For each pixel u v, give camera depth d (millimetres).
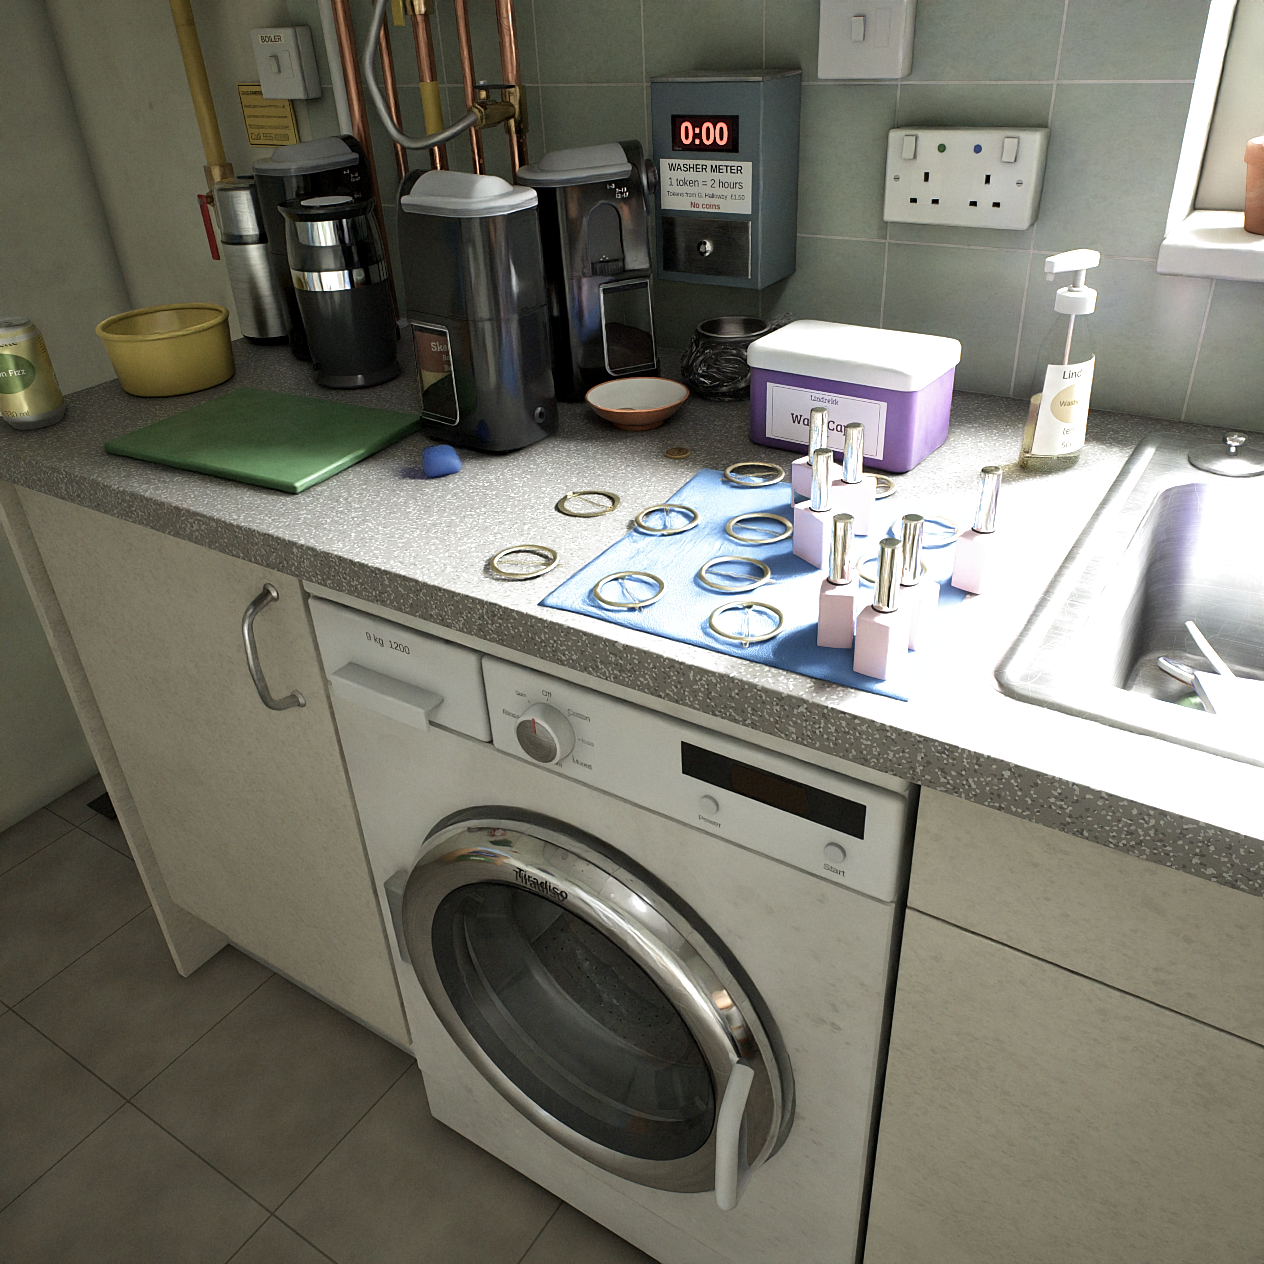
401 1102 1469
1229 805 572
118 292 1931
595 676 778
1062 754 616
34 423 1195
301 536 923
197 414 1182
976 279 1094
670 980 887
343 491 1004
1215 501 931
